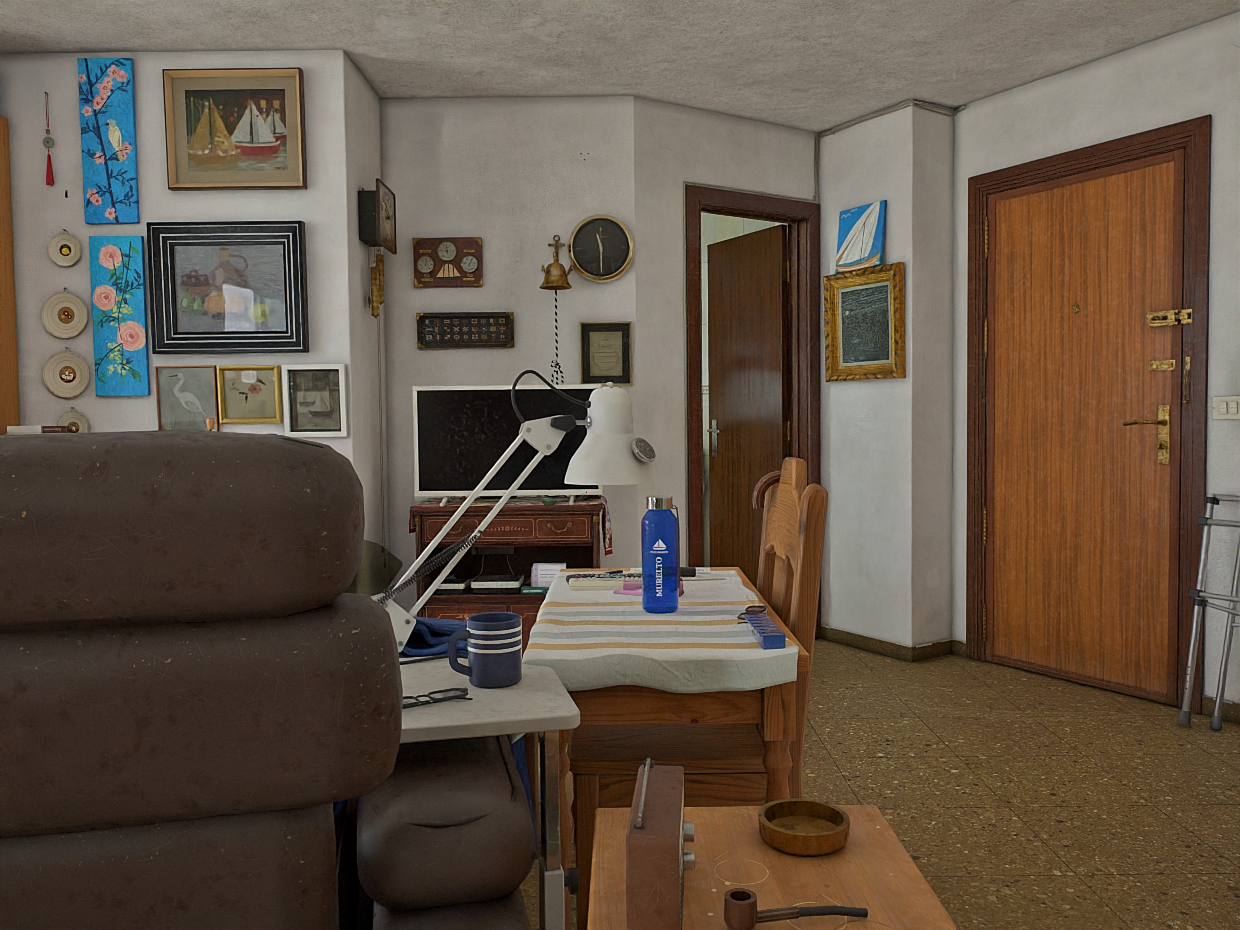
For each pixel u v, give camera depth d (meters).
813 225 4.618
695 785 1.800
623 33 3.418
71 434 0.880
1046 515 3.974
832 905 0.997
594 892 1.063
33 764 0.860
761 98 4.128
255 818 0.954
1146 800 2.700
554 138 4.083
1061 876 2.260
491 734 1.225
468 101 4.077
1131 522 3.671
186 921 0.944
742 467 5.026
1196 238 3.415
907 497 4.245
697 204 4.253
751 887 1.070
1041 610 4.008
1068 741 3.197
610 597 2.065
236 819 0.951
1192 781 2.836
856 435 4.492
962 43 3.545
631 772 1.789
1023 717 3.457
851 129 4.456
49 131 3.550
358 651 0.918
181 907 0.940
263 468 0.868
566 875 1.598
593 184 4.091
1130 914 2.085
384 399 4.091
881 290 4.311
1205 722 3.377
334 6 3.170
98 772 0.875
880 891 1.057
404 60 3.649
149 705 0.873
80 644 0.865
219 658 0.883
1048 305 3.936
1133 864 2.317
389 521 4.153
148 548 0.840
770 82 3.933
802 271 4.640
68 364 3.578
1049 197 3.916
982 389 4.206
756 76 3.862
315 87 3.543
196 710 0.884
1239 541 3.302
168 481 0.845
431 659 1.532
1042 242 3.950
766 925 0.989
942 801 2.710
